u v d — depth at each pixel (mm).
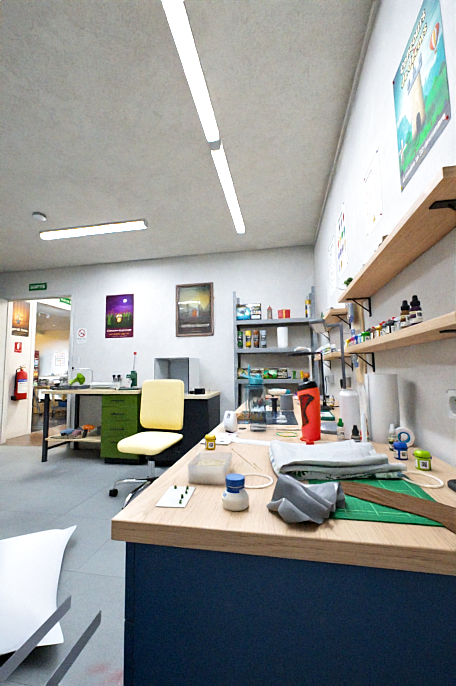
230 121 1752
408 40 902
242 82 1515
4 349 4191
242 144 1932
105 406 3194
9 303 4327
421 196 589
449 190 548
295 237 3311
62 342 10912
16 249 3521
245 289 3609
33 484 2627
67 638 1102
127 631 479
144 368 3769
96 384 3459
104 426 3165
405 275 981
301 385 1021
